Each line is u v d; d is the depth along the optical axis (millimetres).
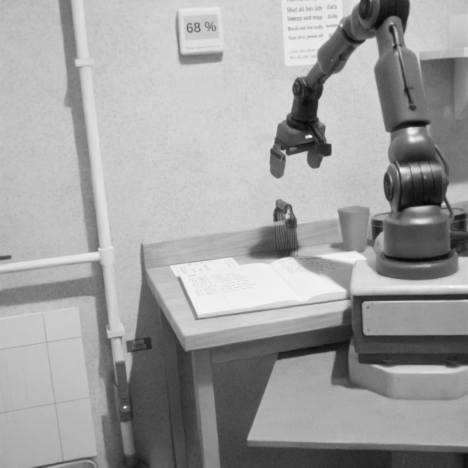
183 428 1777
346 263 1582
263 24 1702
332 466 1971
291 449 1930
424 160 1159
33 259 1672
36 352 1702
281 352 1377
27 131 1617
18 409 1716
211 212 1756
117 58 1635
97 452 1798
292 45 1727
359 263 1273
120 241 1714
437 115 1855
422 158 1156
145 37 1642
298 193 1801
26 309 1689
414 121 1157
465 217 1719
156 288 1562
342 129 1799
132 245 1723
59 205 1664
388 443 1022
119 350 1704
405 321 1139
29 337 1691
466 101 1803
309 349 1381
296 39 1726
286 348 1357
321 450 1953
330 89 1772
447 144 1877
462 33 1712
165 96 1677
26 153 1625
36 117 1616
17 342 1686
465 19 1694
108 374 1767
